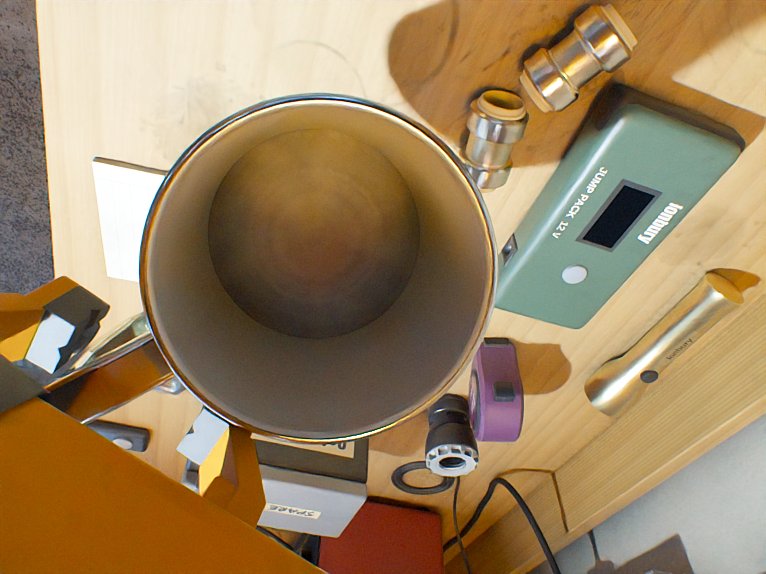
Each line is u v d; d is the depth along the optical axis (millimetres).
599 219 347
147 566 97
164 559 100
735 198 376
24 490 95
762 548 420
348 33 305
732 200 377
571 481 603
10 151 1266
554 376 515
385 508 673
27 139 1244
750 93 325
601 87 324
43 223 1409
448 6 295
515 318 462
